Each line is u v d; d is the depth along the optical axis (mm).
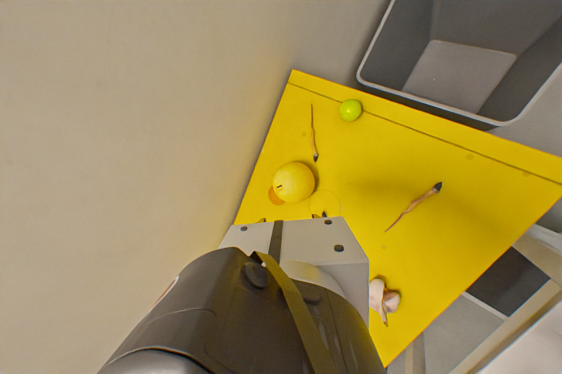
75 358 399
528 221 268
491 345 315
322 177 418
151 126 285
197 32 269
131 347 52
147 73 250
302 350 62
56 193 243
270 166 487
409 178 336
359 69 630
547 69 470
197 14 258
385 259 368
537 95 443
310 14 403
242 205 550
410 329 357
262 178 504
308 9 392
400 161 340
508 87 708
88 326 383
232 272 75
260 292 76
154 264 432
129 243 357
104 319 404
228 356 51
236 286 71
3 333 278
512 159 271
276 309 73
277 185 393
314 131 418
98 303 373
